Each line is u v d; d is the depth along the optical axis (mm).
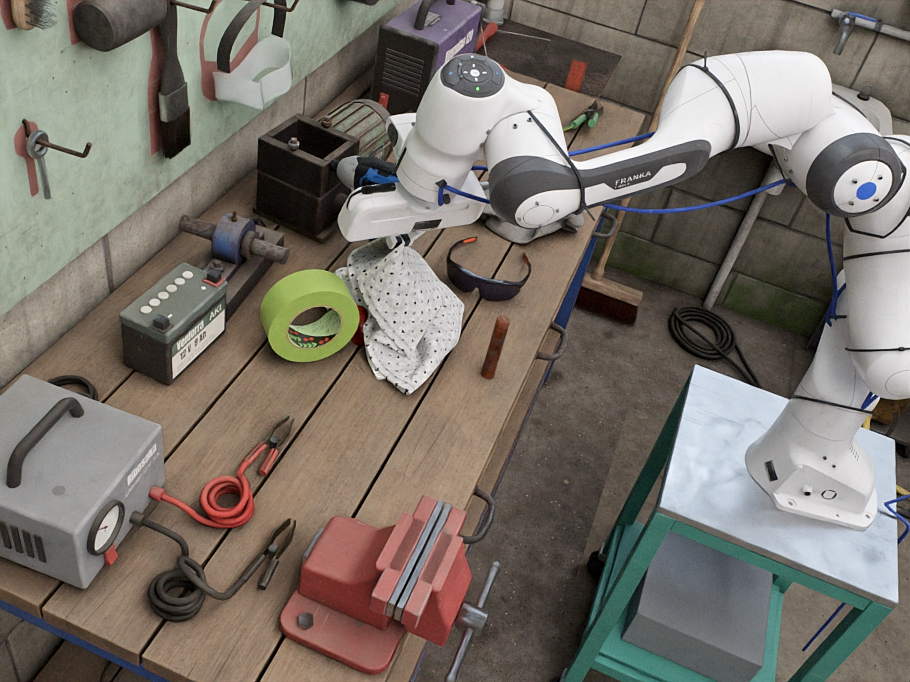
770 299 2948
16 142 963
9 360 1156
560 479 2334
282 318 1203
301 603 981
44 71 964
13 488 909
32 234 1046
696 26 2528
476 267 1518
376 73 1788
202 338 1232
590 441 2455
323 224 1482
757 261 2886
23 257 1046
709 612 1716
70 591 961
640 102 2715
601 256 2788
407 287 1262
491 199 1029
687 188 2824
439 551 929
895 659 2095
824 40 2432
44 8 873
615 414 2551
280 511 1084
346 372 1279
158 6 1016
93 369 1200
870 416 2540
